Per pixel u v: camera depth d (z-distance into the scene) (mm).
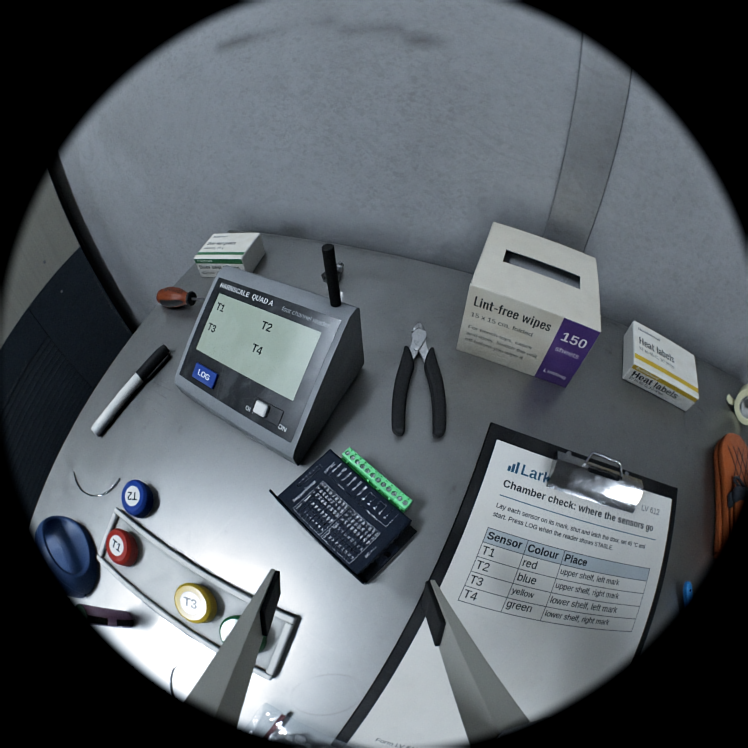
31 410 611
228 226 527
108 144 421
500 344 316
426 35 216
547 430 294
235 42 250
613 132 219
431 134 311
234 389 281
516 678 163
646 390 312
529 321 280
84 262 719
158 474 270
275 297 286
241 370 282
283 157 391
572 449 281
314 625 203
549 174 295
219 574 222
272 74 289
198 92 320
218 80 302
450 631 93
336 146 359
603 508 241
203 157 418
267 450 289
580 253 314
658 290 327
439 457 284
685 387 277
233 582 219
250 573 225
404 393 309
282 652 183
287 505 234
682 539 208
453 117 286
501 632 191
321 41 244
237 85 307
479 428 298
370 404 315
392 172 366
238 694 57
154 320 388
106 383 331
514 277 287
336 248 451
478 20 184
